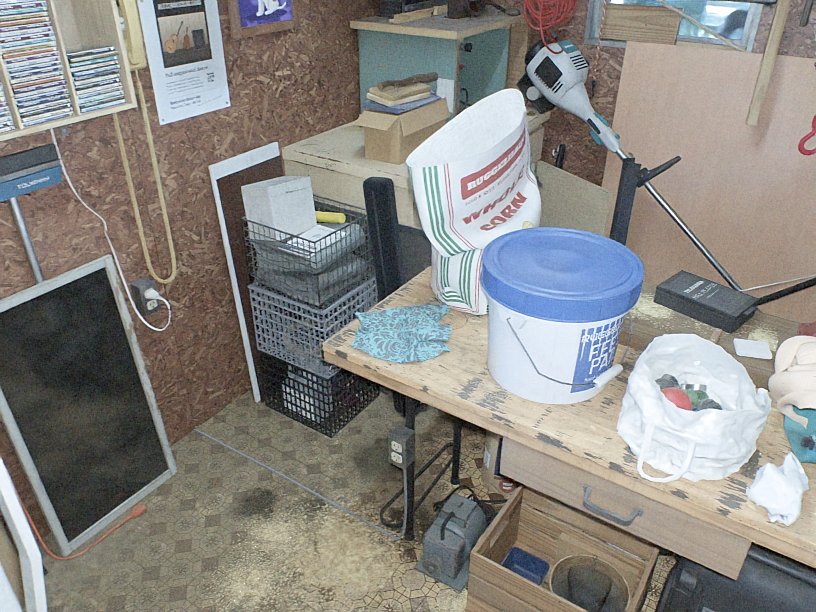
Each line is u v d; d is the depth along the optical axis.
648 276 2.984
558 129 2.982
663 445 1.242
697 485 1.195
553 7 2.767
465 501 1.910
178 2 1.888
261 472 2.266
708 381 1.382
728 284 2.800
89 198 1.835
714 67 2.517
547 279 1.300
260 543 2.012
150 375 2.201
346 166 2.264
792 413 1.303
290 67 2.328
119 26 1.587
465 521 1.852
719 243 2.756
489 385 1.446
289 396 2.477
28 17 1.427
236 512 2.115
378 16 2.567
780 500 1.110
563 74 2.613
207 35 2.001
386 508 2.123
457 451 2.141
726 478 1.210
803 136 2.442
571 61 2.612
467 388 1.437
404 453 1.765
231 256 2.294
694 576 1.426
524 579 1.627
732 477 1.212
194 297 2.264
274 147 2.342
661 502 1.224
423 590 1.873
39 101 1.496
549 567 1.829
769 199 2.587
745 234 2.686
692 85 2.583
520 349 1.347
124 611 1.817
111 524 2.074
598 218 2.700
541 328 1.294
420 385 1.455
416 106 2.213
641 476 1.223
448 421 2.491
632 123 2.765
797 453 1.233
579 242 1.444
